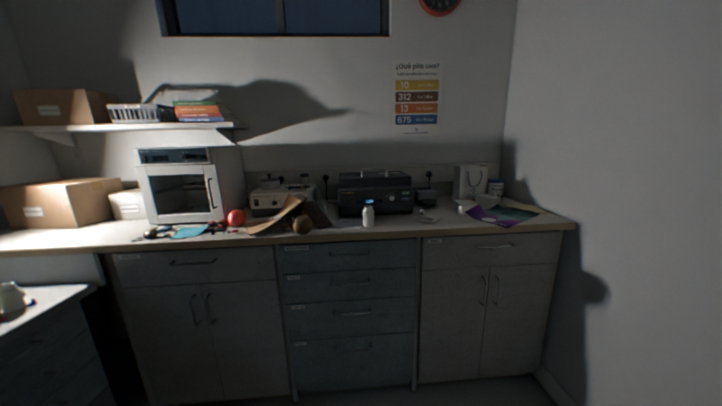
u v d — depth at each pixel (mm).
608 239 976
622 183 918
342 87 1463
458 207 1278
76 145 1429
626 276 918
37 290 938
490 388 1339
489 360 1287
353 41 1408
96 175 1486
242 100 1442
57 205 1152
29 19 1281
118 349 1659
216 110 1273
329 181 1538
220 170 1172
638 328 887
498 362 1294
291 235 1024
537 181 1328
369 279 1111
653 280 836
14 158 1271
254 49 1384
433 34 1428
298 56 1407
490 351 1273
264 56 1396
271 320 1140
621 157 918
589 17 1014
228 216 1134
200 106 1260
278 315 1136
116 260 1021
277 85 1436
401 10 1388
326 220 1131
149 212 1164
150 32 1331
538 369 1362
